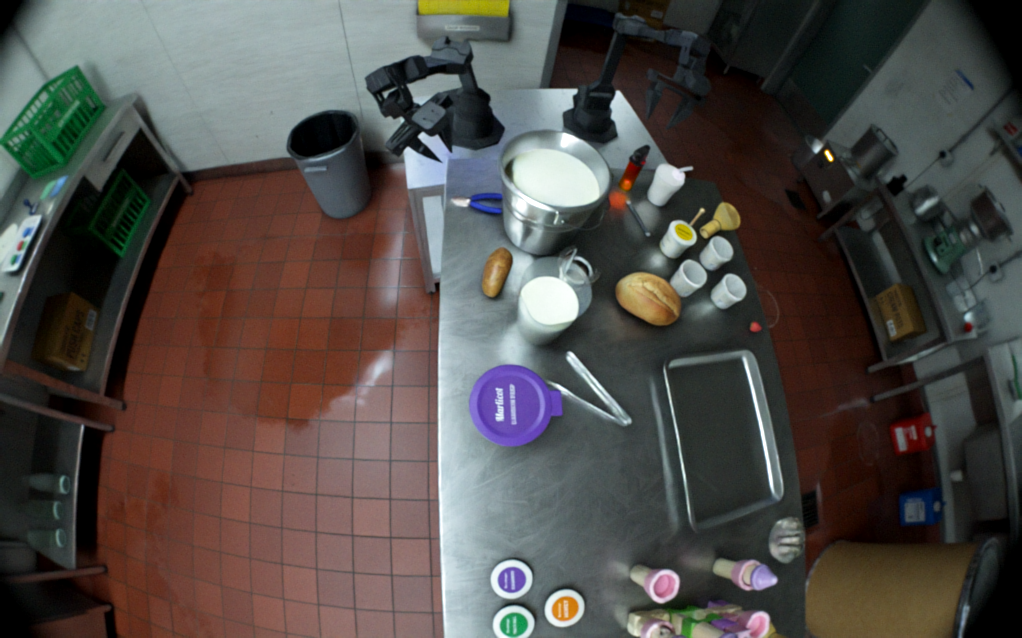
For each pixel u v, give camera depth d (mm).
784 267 1989
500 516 587
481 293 754
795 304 1882
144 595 947
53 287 1170
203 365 1440
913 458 1509
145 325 1473
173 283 1586
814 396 1645
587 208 625
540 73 1520
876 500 1397
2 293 650
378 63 1412
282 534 1205
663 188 839
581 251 818
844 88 2108
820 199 2157
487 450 632
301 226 1786
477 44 1370
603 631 507
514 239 788
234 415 1372
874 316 1687
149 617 906
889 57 1475
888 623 673
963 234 1061
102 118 1046
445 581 532
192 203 1804
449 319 725
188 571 1055
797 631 488
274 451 1338
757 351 758
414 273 1727
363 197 1787
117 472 1157
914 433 1387
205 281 1610
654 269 819
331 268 1702
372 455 1384
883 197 1538
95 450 1169
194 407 1357
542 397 564
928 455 1431
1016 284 856
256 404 1406
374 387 1496
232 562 1117
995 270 985
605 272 802
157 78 1168
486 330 723
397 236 1804
